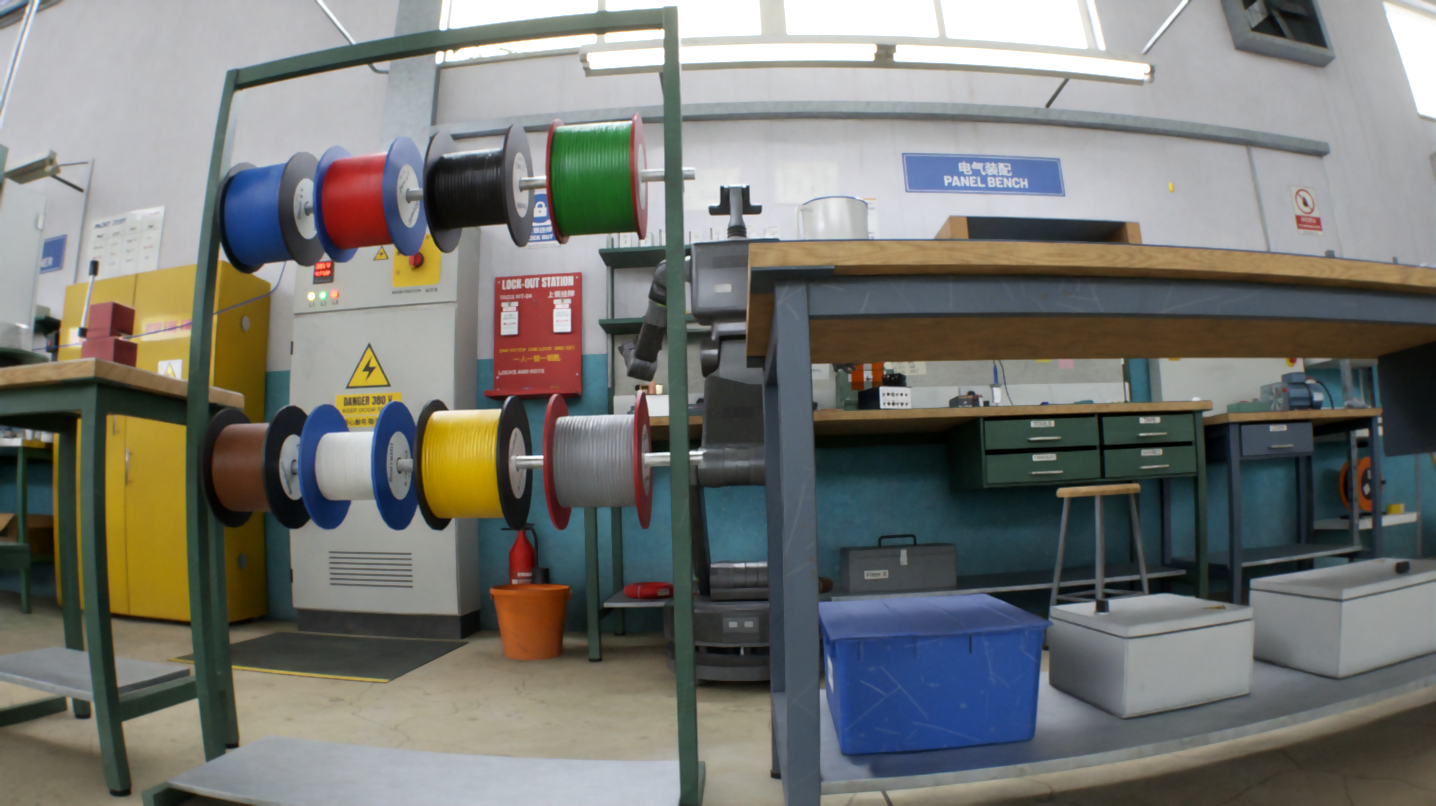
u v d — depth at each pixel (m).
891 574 3.219
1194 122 3.785
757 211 2.867
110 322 1.361
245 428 1.470
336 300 3.593
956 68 3.380
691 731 1.375
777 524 1.659
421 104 3.934
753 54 3.339
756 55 3.338
